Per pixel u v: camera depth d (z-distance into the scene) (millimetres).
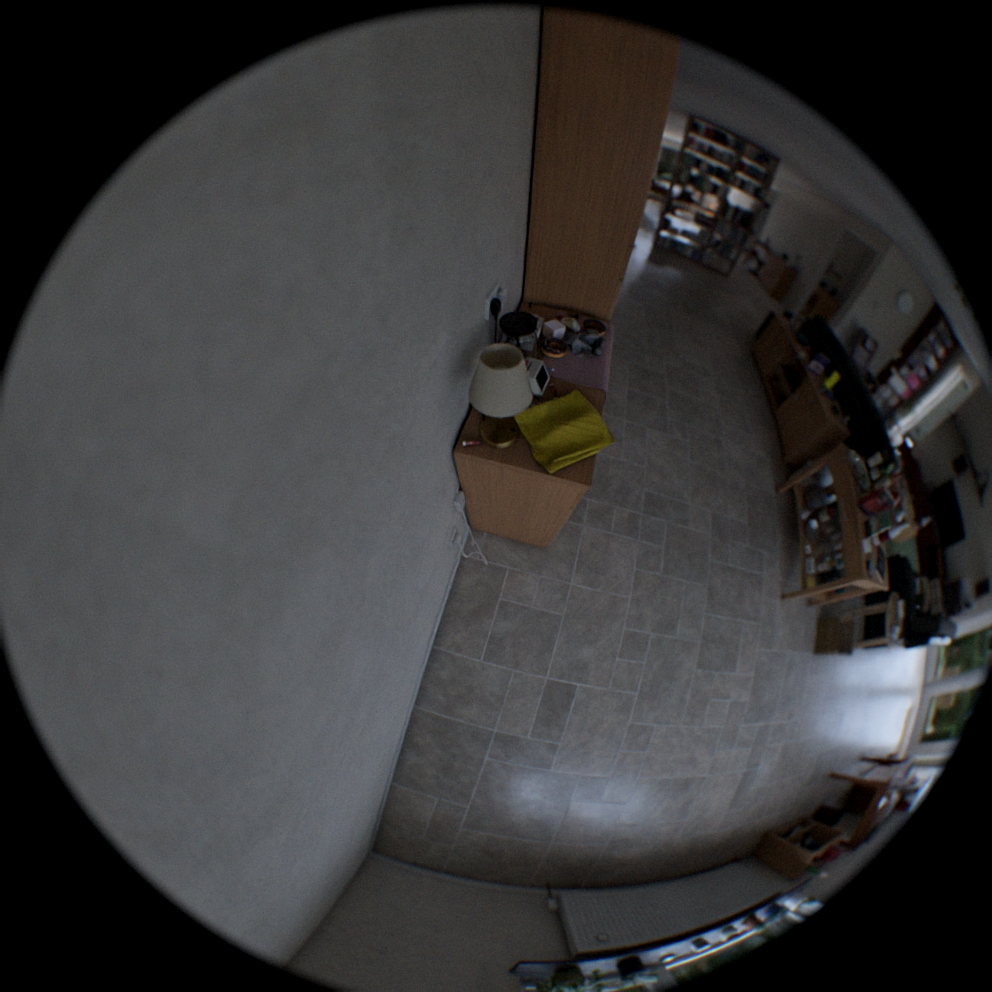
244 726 250
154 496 140
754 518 1671
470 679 1344
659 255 3237
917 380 1297
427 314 502
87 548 77
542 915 568
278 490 295
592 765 1165
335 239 222
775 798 884
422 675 1331
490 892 756
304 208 159
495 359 745
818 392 1384
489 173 437
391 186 239
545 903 674
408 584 865
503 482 1020
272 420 258
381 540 615
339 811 548
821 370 1402
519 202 705
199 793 133
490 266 715
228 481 220
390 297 374
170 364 123
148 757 87
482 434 924
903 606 816
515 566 1555
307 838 354
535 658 1386
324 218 190
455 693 1315
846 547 998
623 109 307
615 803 1062
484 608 1475
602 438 923
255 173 85
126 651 105
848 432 1268
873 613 1209
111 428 88
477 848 957
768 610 1438
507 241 762
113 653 90
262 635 298
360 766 703
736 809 923
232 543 239
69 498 59
